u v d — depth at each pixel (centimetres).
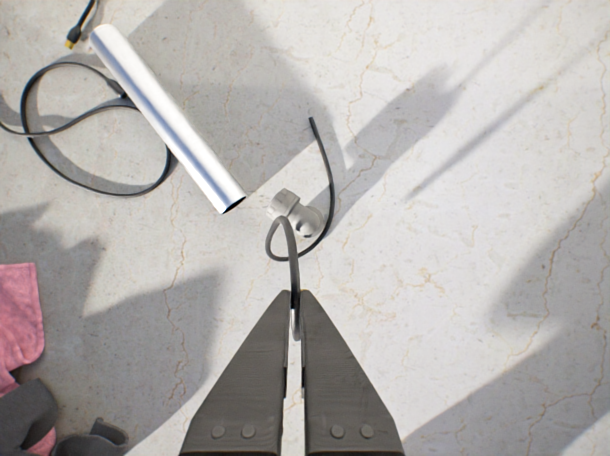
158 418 41.9
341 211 39.7
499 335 39.9
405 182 39.3
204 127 39.8
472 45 38.2
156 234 40.7
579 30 37.7
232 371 12.7
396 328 40.3
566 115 38.3
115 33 36.2
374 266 40.0
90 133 40.3
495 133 38.6
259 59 39.1
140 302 41.2
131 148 40.2
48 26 39.8
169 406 41.8
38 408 39.0
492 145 38.7
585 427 40.1
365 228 39.8
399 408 40.8
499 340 39.9
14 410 38.2
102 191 40.2
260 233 40.2
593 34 37.7
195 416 10.6
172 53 39.4
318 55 38.9
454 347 40.1
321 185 39.7
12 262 41.5
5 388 40.9
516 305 39.6
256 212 40.1
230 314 40.9
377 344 40.5
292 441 41.5
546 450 40.4
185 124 36.5
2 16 39.9
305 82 39.1
